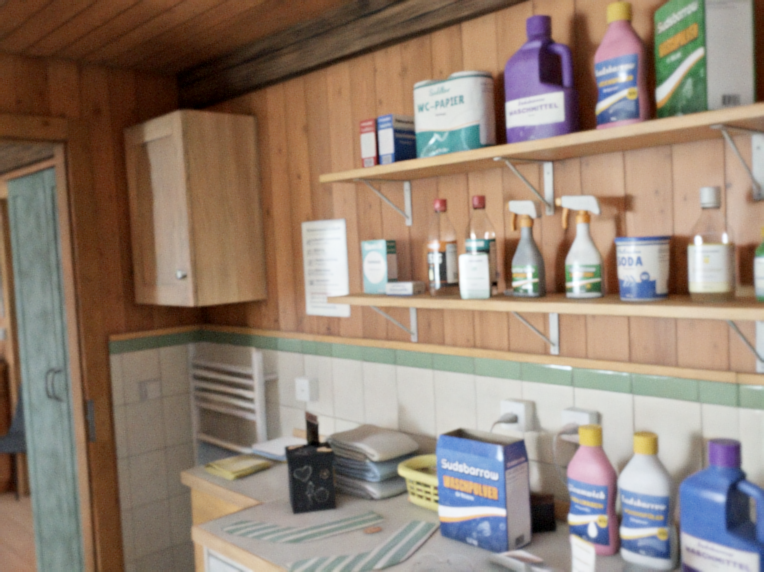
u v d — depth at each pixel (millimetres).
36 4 2060
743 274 1464
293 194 2520
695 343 1544
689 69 1331
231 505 2141
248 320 2784
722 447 1324
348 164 2300
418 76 2058
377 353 2258
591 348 1725
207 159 2508
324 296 2431
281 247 2594
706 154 1498
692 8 1310
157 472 2895
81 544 3077
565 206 1613
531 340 1847
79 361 2701
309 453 1888
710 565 1338
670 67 1403
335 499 1970
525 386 1862
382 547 1633
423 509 1864
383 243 2034
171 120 2486
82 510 2788
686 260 1545
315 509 1885
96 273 2714
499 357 1905
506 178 1865
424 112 1825
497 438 1669
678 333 1569
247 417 2649
